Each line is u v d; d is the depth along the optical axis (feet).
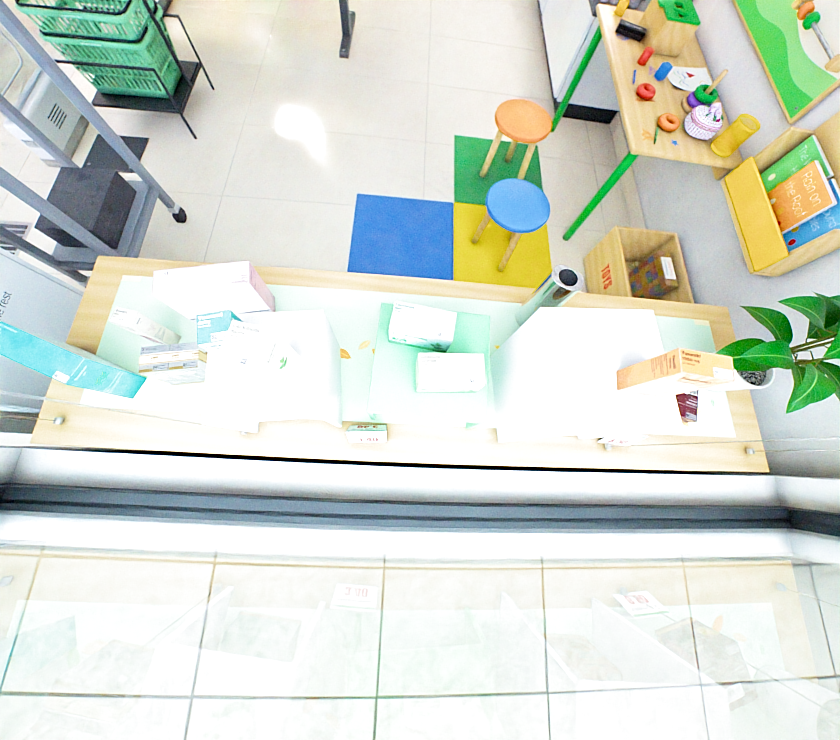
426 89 5.752
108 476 2.247
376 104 5.529
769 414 3.140
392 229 4.765
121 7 4.147
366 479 2.406
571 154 5.612
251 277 2.233
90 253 3.513
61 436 2.291
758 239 3.033
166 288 2.110
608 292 4.264
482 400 2.148
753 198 3.091
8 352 1.903
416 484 2.428
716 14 3.867
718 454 2.711
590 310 1.849
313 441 2.448
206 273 2.166
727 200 3.355
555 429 1.663
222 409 1.763
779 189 2.957
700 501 2.581
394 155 5.225
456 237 4.829
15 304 2.682
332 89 5.544
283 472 2.367
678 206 4.368
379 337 2.208
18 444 3.540
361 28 6.099
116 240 3.536
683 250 4.262
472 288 2.946
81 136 4.781
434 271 4.624
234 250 4.476
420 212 4.899
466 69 6.016
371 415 2.251
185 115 5.096
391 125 5.414
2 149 4.620
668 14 3.578
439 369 1.921
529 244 4.916
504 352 2.408
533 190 3.981
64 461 2.247
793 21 2.995
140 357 2.123
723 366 1.352
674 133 3.503
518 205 3.889
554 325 1.799
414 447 2.503
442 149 5.358
